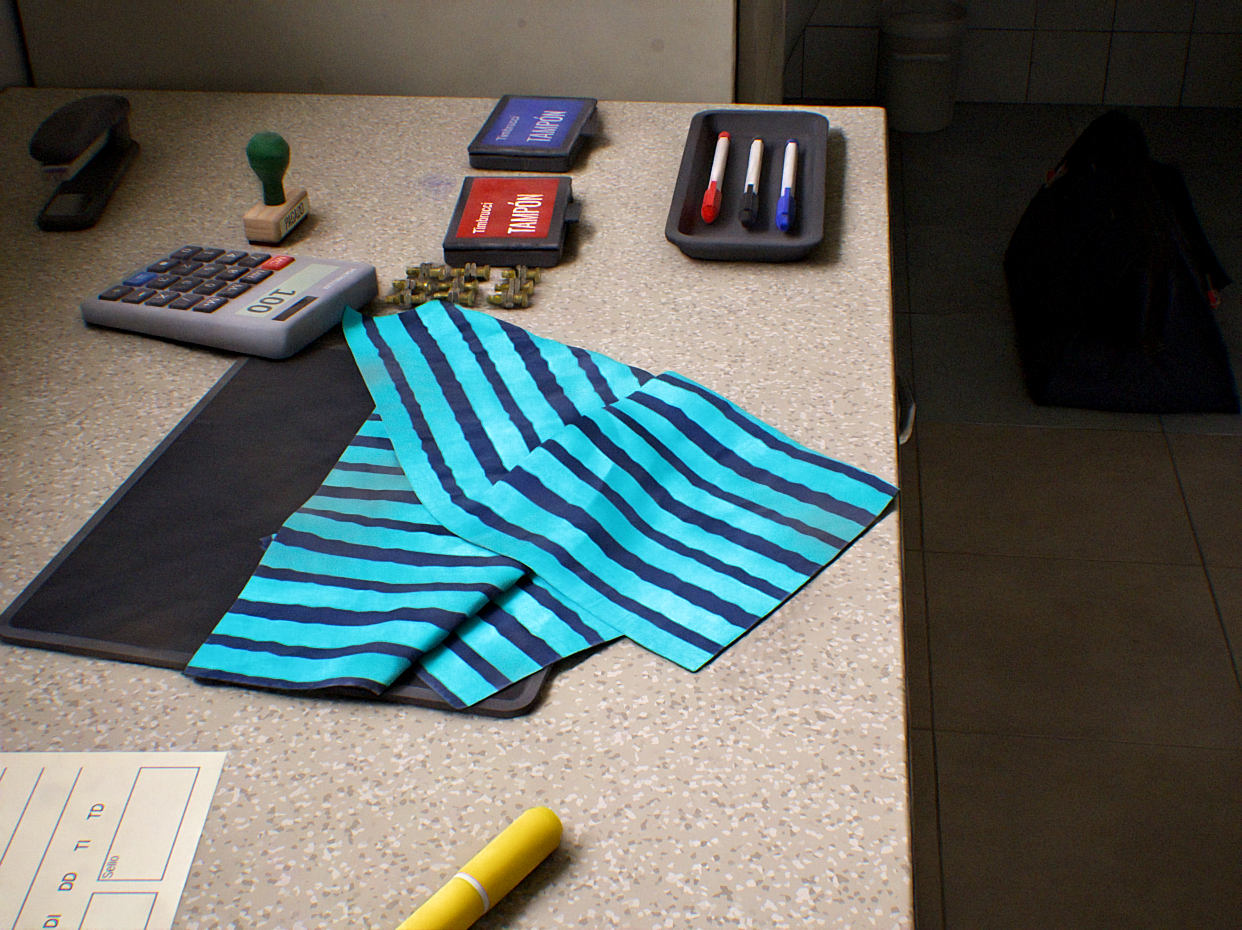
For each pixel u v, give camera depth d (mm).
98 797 636
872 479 804
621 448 810
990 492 2172
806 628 718
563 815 624
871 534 778
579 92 1328
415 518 782
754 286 1004
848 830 615
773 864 601
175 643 710
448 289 998
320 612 722
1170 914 1555
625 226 1083
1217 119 3305
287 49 1339
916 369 2458
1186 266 2242
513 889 593
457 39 1318
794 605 732
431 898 570
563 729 665
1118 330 2325
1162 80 3342
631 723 668
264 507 799
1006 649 1895
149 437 866
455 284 995
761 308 979
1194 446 2260
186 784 642
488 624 715
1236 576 2005
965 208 2956
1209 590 1984
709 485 811
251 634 712
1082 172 2562
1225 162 3114
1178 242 2299
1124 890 1582
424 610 710
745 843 610
